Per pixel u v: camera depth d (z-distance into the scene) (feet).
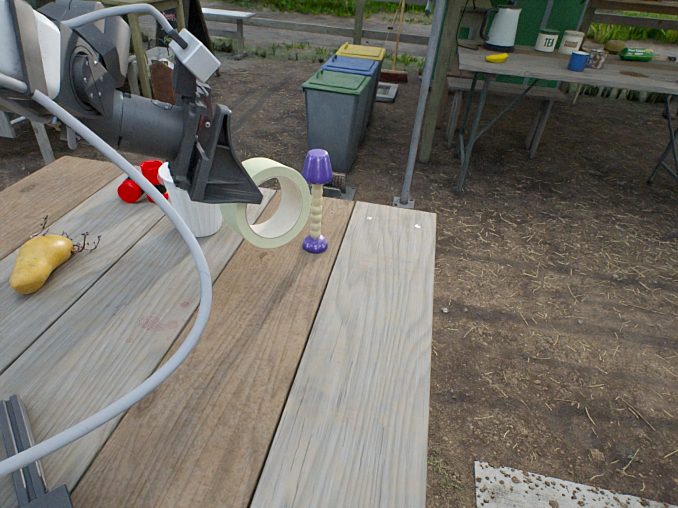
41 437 1.433
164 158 1.499
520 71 7.039
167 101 10.336
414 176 9.250
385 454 1.461
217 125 1.391
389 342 1.867
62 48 1.039
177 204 2.264
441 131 11.552
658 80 7.085
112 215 2.521
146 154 1.464
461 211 8.185
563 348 5.524
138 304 1.955
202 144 1.693
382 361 1.781
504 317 5.919
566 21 12.618
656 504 4.001
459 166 9.821
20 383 1.591
